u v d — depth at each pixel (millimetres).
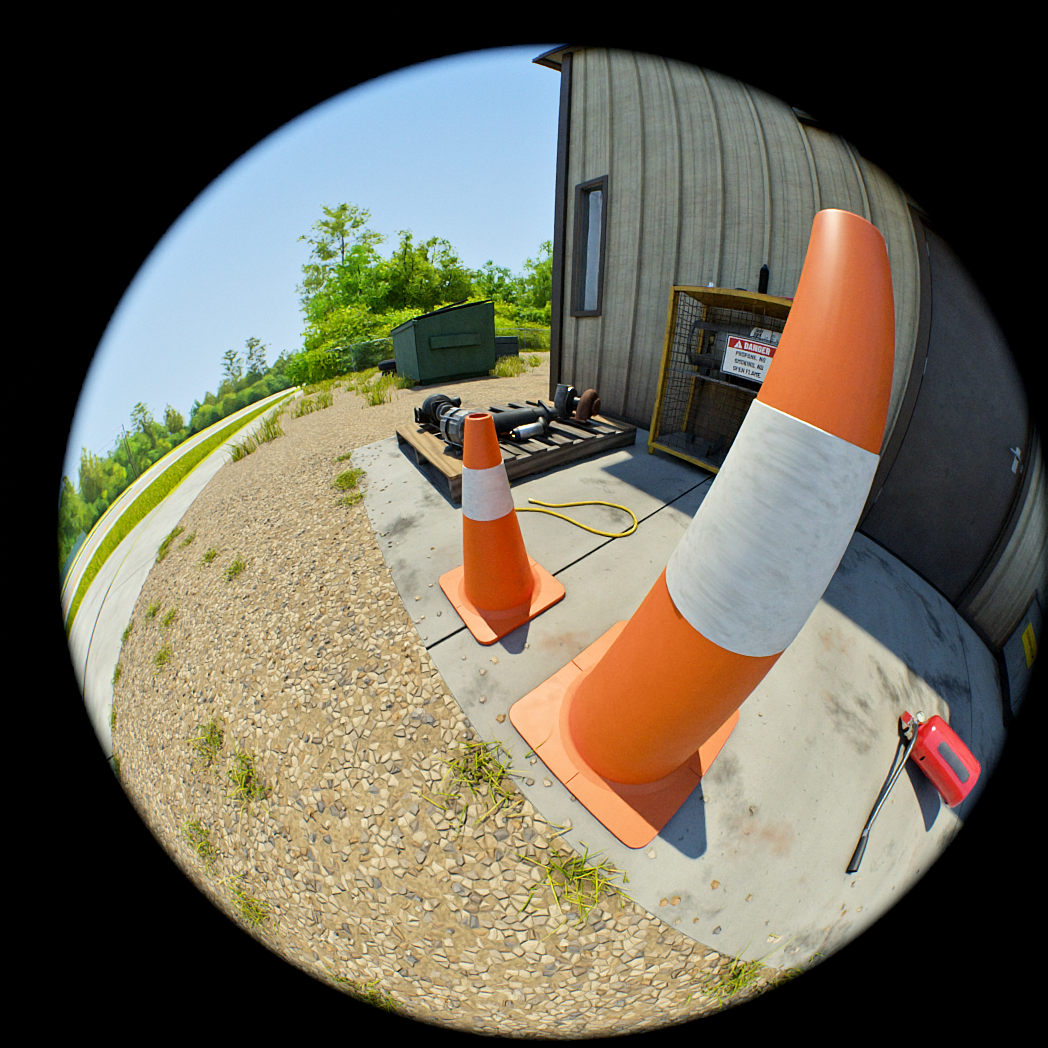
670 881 232
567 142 868
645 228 1162
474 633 621
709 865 241
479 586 632
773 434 123
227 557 751
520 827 324
